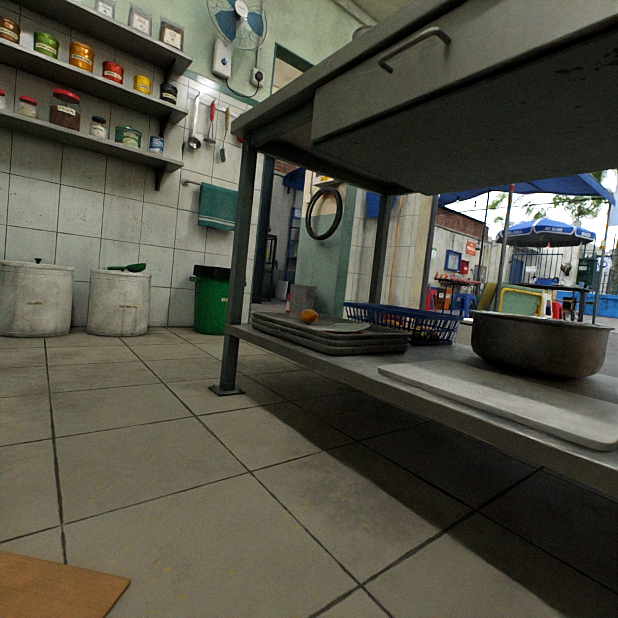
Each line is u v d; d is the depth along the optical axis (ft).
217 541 1.643
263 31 8.001
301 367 5.114
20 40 5.532
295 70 12.832
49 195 5.949
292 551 1.631
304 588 1.441
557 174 2.681
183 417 2.970
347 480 2.275
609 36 1.294
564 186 18.927
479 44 1.629
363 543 1.730
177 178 7.185
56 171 5.974
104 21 5.630
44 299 5.217
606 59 1.411
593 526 2.064
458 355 3.236
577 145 2.175
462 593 1.499
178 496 1.937
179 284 7.428
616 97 1.652
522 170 2.675
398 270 9.543
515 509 2.151
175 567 1.476
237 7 6.744
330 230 11.301
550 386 2.369
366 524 1.871
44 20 5.682
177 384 3.793
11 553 1.446
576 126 1.951
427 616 1.374
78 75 5.536
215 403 3.362
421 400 1.827
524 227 23.228
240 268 3.644
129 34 5.886
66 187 6.080
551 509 2.192
